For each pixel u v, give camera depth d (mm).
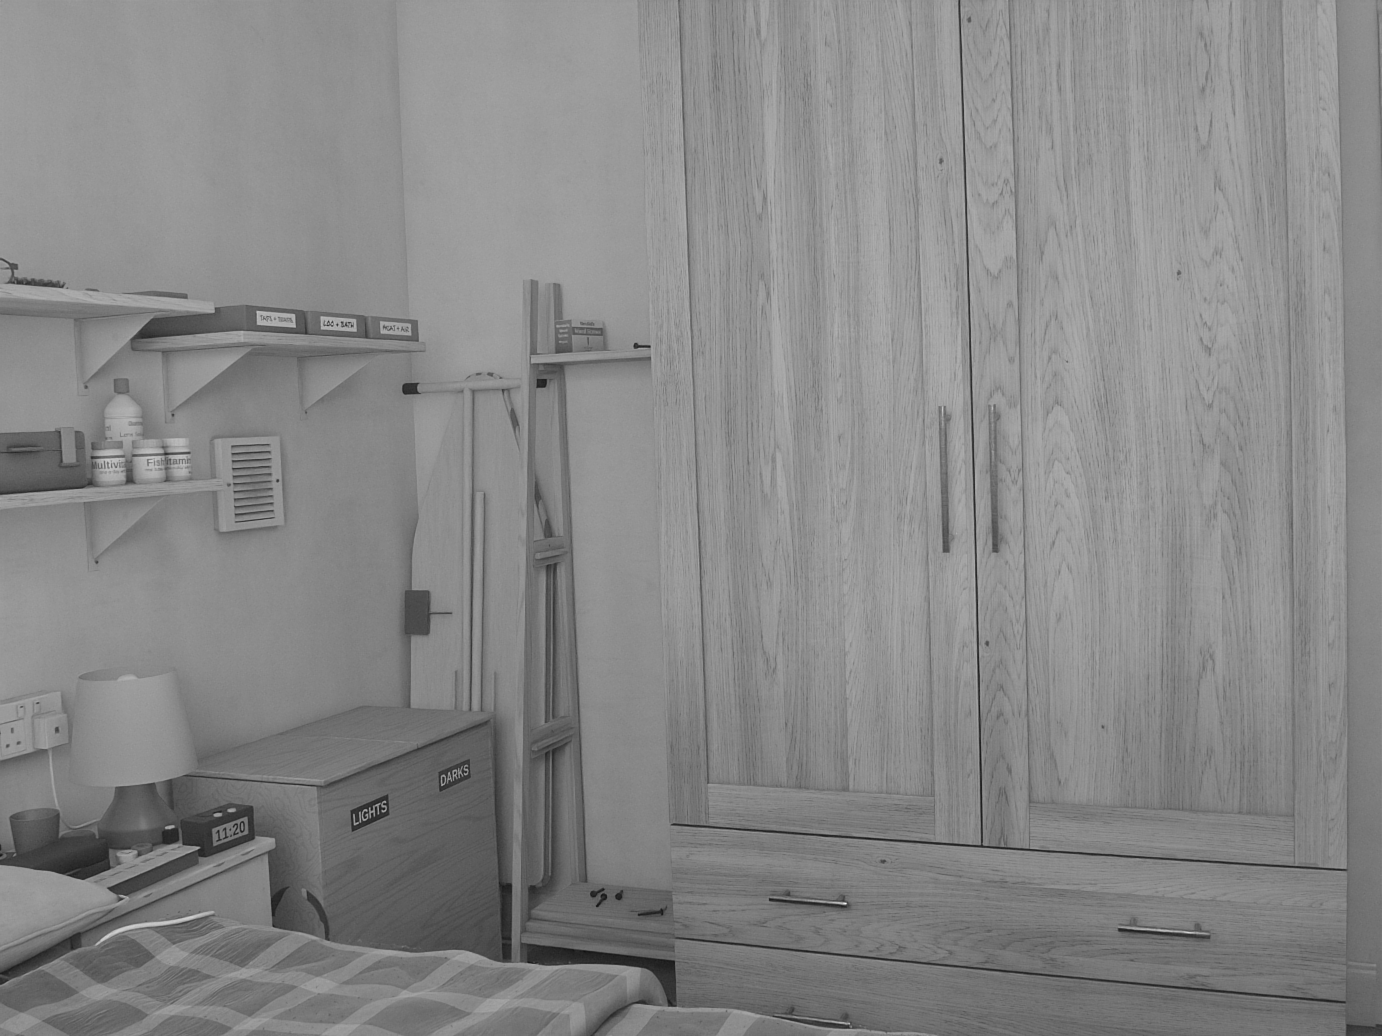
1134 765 2263
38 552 2381
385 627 3310
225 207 2818
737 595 2494
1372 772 2695
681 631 2529
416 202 3385
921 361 2346
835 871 2454
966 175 2289
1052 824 2310
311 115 3072
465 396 3285
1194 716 2224
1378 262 2630
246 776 2562
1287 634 2165
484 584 3289
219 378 2800
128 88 2577
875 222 2358
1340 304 2097
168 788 2655
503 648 3264
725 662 2511
